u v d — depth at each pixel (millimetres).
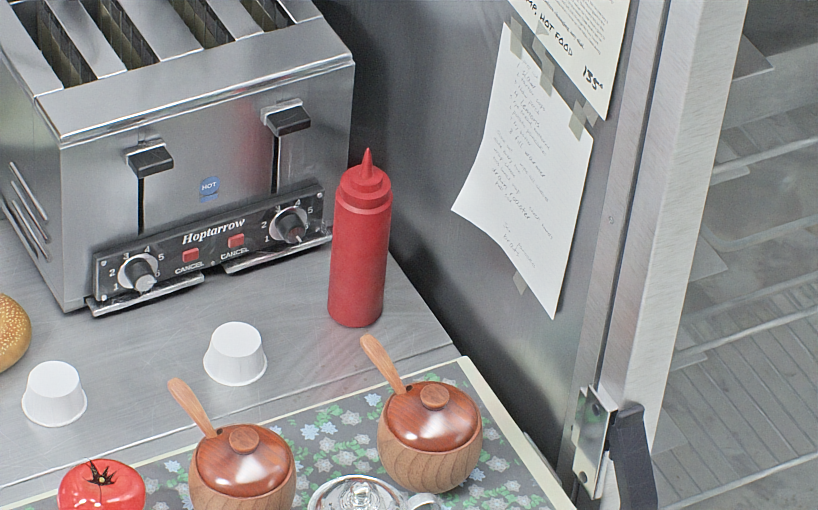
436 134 2338
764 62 2019
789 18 2240
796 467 2628
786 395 2706
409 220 2454
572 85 2057
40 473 2218
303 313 2396
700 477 2606
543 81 2098
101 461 2136
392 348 2371
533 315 2250
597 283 2112
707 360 2736
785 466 2463
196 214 2361
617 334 2107
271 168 2372
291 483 2133
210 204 2362
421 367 2356
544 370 2261
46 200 2300
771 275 2324
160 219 2340
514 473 2248
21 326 2308
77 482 2117
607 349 2132
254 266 2439
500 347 2337
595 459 2186
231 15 2355
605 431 2154
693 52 1865
